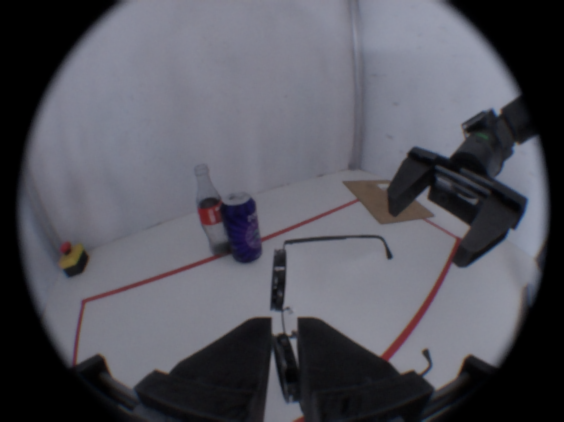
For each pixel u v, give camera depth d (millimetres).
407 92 446
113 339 148
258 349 64
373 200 495
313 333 79
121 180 335
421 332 164
